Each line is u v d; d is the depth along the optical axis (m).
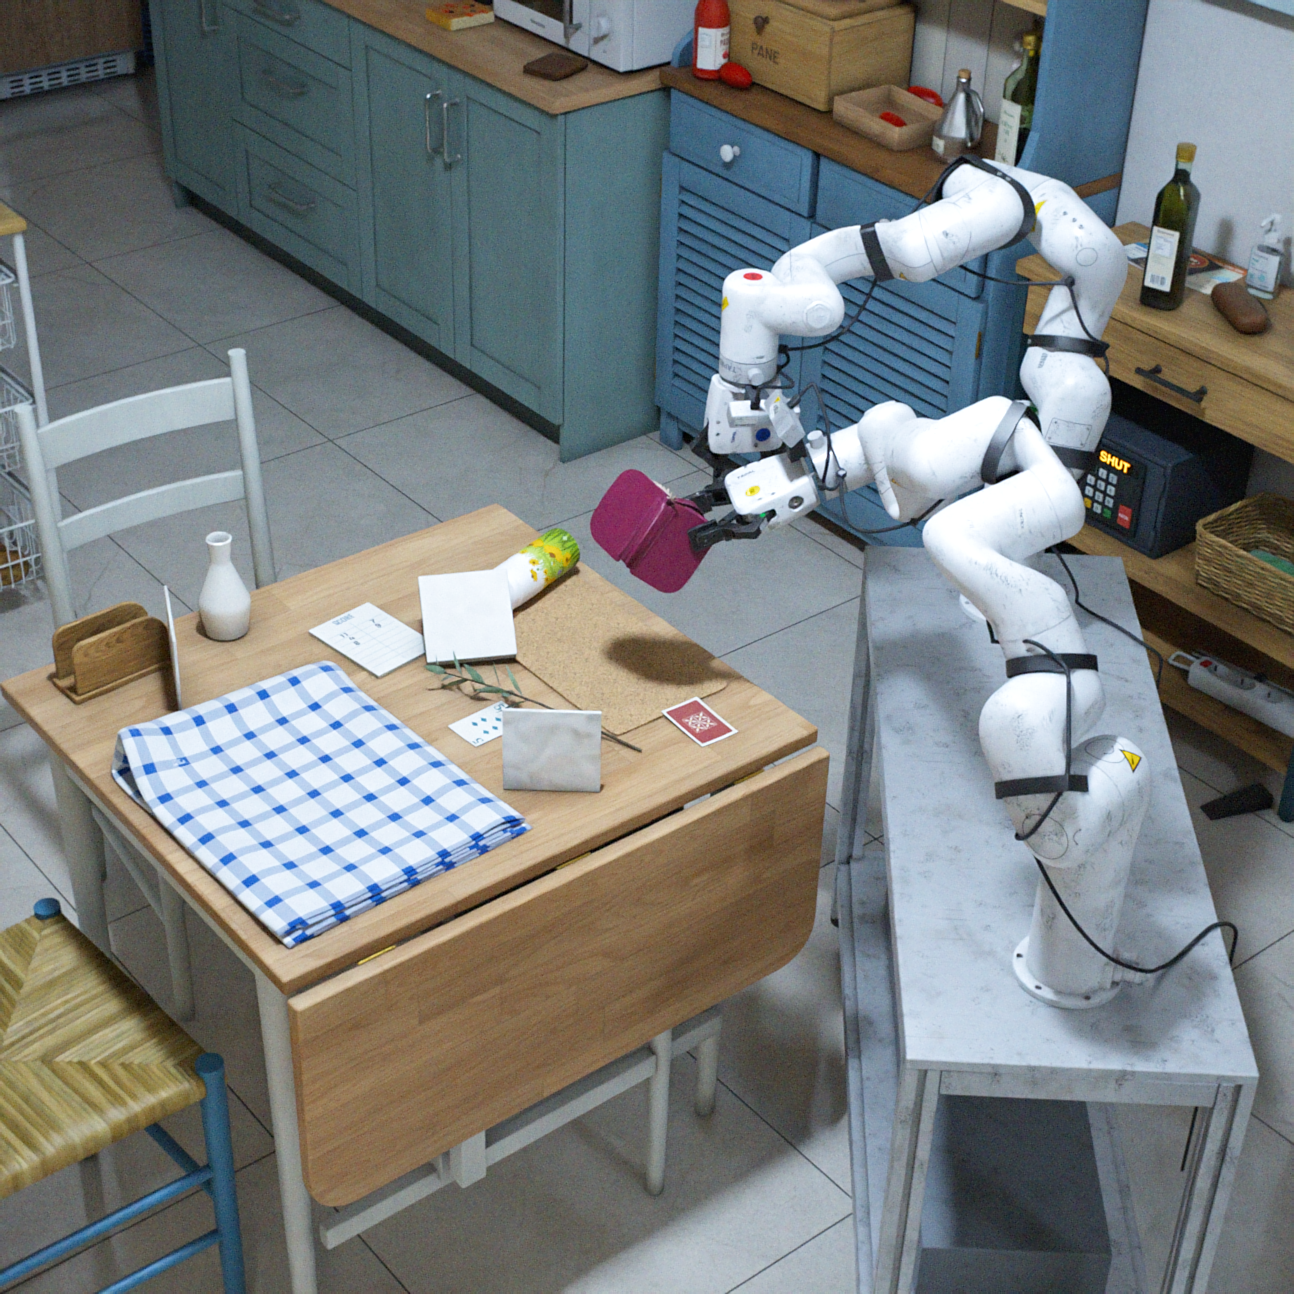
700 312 4.742
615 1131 3.265
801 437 2.682
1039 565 3.093
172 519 4.697
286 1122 2.682
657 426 5.089
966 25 4.306
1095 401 2.864
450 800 2.666
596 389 4.909
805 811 2.864
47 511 3.304
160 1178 3.163
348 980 2.456
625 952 2.752
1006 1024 2.441
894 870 2.658
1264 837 3.897
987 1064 2.393
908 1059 2.393
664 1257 3.070
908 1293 2.602
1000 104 4.306
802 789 2.837
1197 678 4.072
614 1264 3.057
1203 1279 2.569
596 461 4.964
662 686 2.904
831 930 3.655
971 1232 2.798
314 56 5.182
